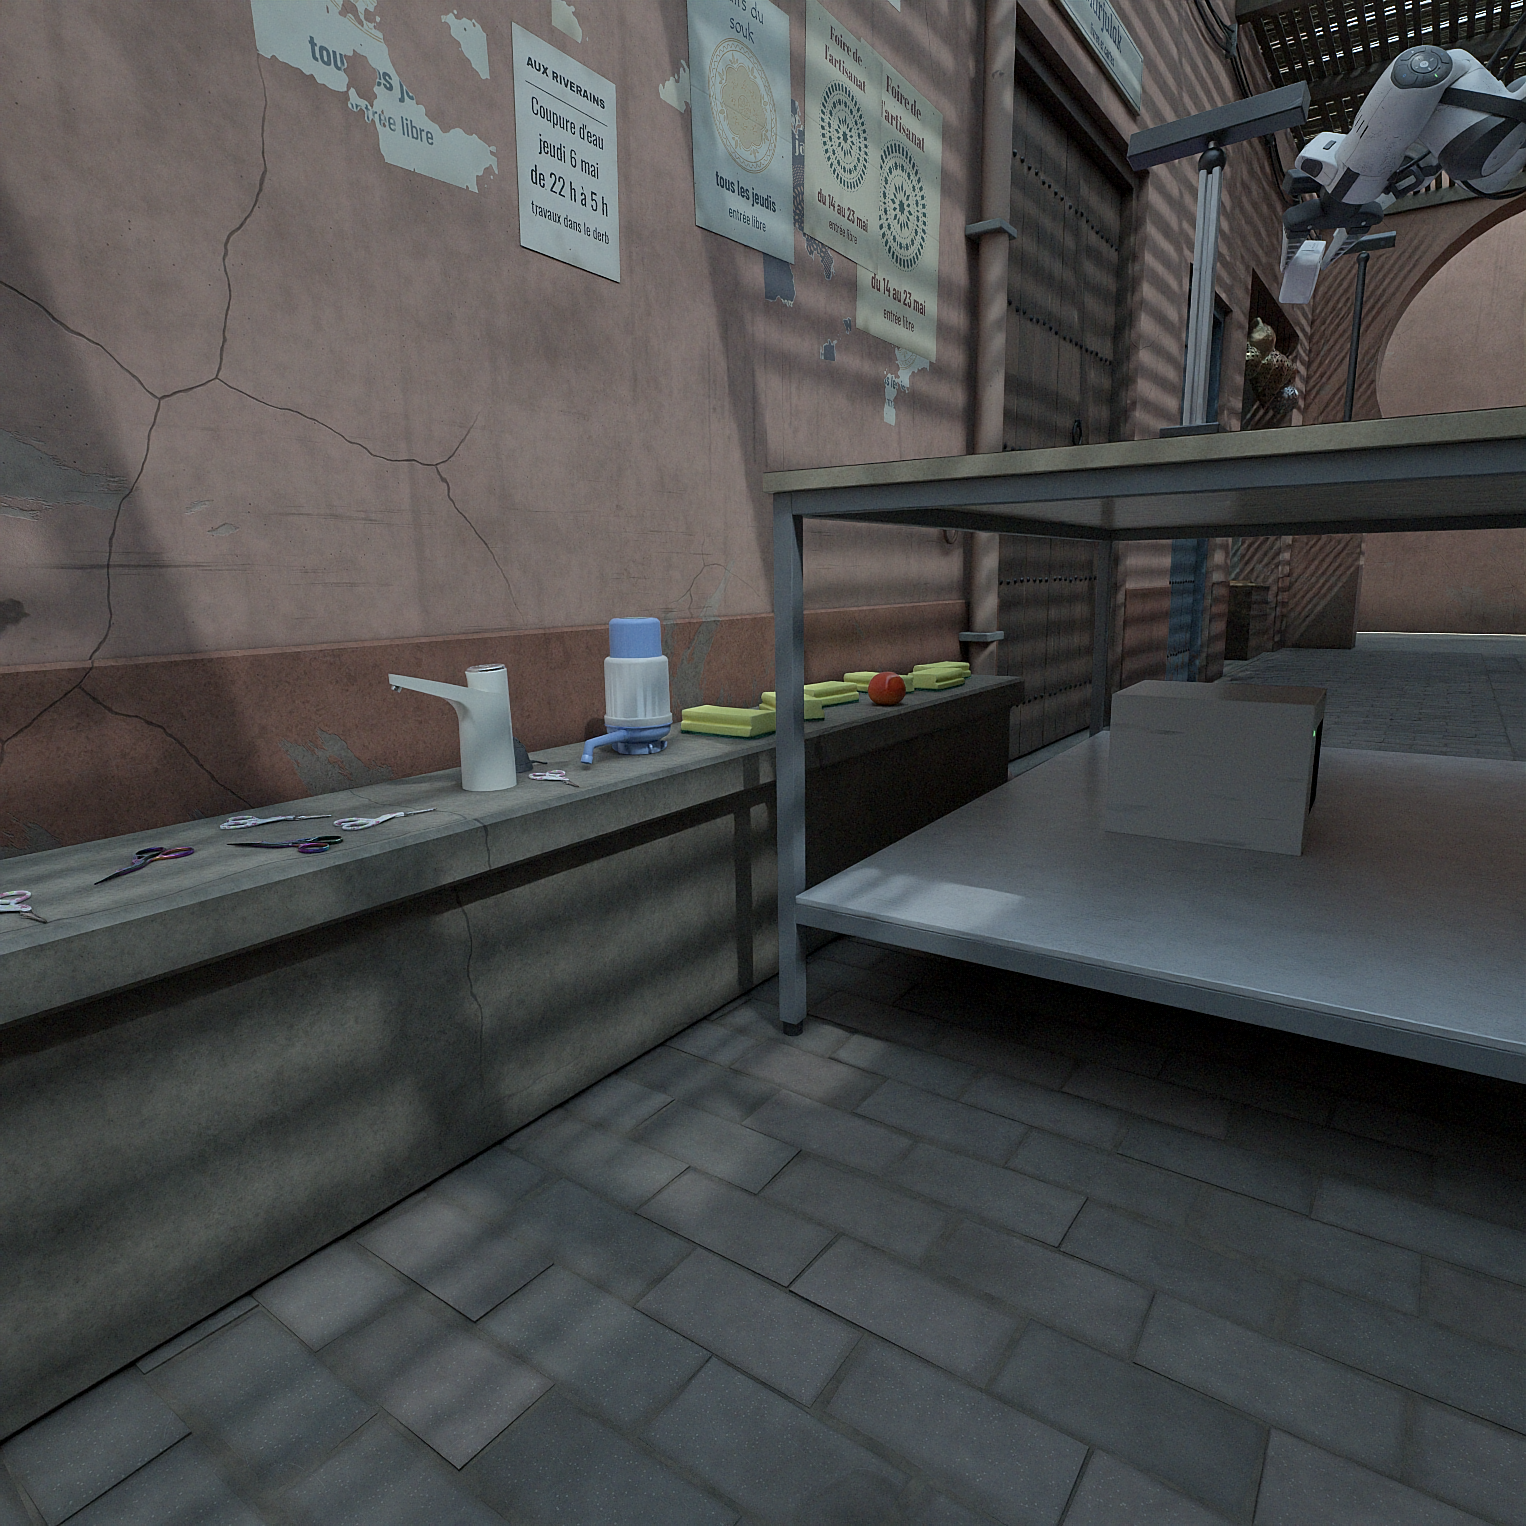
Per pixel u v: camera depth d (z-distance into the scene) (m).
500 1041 1.175
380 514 1.266
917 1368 0.847
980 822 1.813
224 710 1.116
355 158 1.191
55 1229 0.798
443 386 1.324
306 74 1.132
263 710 1.154
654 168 1.613
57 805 0.990
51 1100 0.787
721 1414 0.804
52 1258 0.799
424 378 1.299
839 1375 0.845
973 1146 1.174
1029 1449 0.766
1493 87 1.270
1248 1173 1.112
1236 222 5.283
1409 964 1.136
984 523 1.900
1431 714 4.529
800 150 1.942
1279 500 1.628
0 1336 0.774
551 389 1.480
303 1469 0.764
